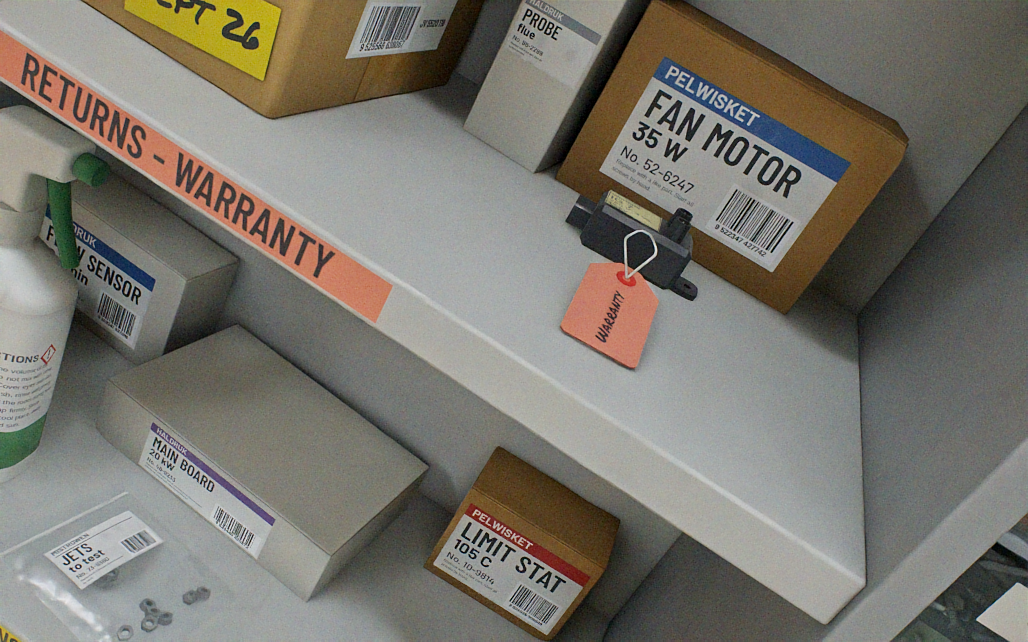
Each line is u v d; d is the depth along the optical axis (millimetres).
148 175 334
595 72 459
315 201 331
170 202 699
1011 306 319
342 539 561
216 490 572
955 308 376
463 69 576
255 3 354
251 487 562
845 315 524
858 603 286
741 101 439
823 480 333
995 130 481
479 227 382
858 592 289
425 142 439
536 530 598
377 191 364
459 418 671
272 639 536
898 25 480
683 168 460
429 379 668
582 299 351
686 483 297
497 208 410
